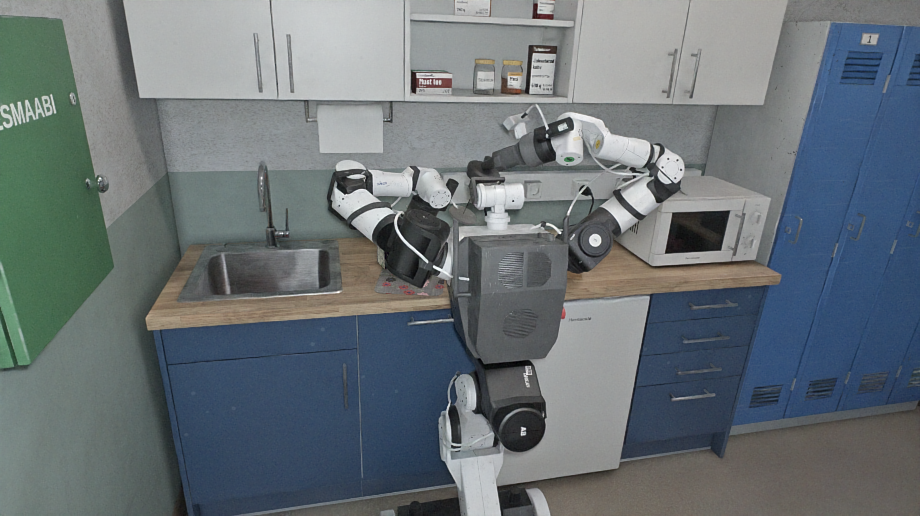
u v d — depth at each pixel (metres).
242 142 2.076
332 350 1.833
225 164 2.091
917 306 2.492
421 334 1.882
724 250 2.139
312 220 2.245
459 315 1.325
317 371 1.845
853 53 1.937
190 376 1.750
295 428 1.908
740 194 2.123
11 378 1.001
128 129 1.666
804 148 2.040
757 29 2.013
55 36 0.905
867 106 2.034
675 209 2.017
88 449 1.291
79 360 1.269
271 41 1.675
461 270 1.279
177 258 2.126
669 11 1.916
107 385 1.417
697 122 2.472
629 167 1.471
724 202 2.054
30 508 1.039
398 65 1.782
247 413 1.844
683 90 2.037
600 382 2.119
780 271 2.234
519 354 1.284
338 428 1.948
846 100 2.004
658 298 2.052
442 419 1.709
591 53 1.909
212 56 1.654
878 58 2.036
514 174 2.310
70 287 0.911
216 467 1.895
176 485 1.961
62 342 1.195
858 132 2.068
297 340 1.787
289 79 1.690
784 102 2.100
